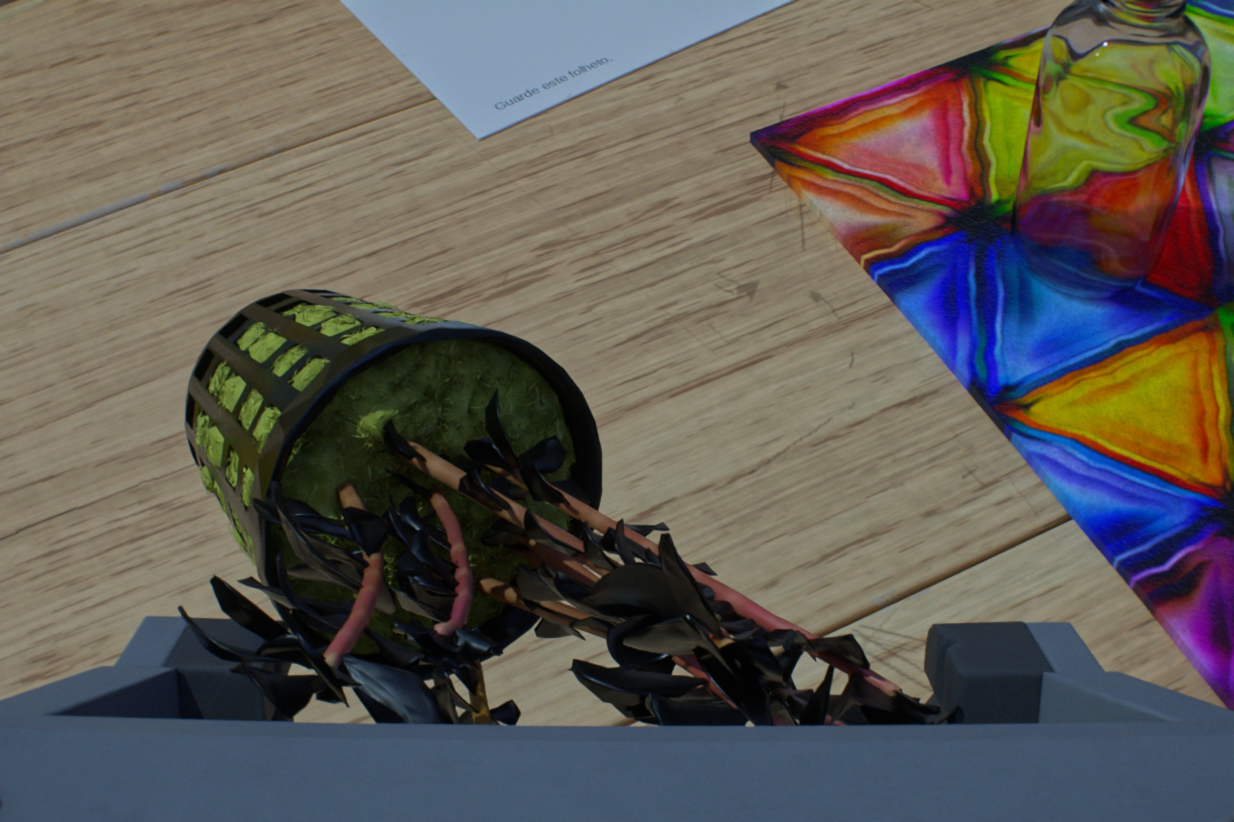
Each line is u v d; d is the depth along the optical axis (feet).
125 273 1.574
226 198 1.630
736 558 1.384
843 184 1.617
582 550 0.698
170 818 0.418
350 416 0.785
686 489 1.424
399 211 1.617
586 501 0.798
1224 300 1.528
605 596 0.606
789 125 1.665
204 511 1.414
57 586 1.371
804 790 0.437
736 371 1.498
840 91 1.712
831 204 1.601
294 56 1.752
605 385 1.490
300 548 0.674
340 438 0.790
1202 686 1.307
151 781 0.436
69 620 1.351
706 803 0.431
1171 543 1.370
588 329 1.528
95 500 1.421
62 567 1.382
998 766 0.449
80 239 1.601
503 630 0.862
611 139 1.672
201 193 1.635
